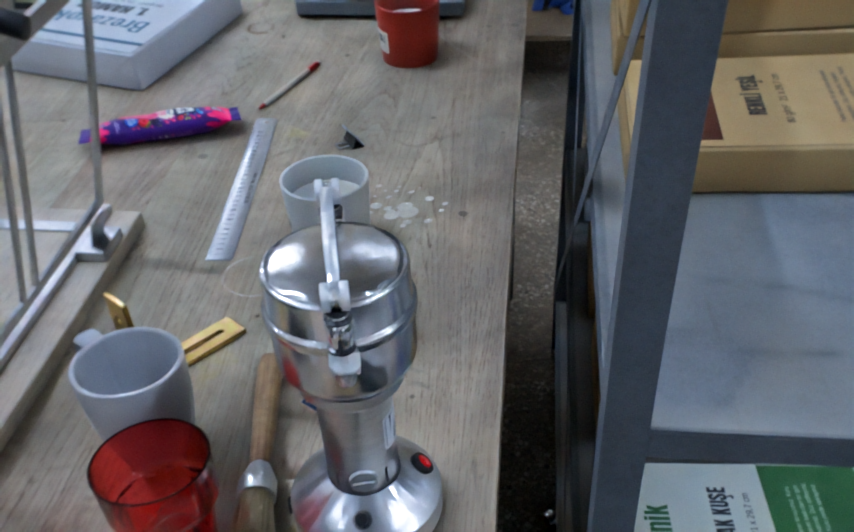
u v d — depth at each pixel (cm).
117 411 68.8
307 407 77.5
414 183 109.6
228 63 136.9
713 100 99.7
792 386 73.5
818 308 80.8
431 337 87.6
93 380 73.7
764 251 87.5
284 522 71.2
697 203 94.4
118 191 110.1
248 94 129.0
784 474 110.9
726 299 82.3
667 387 73.9
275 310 54.3
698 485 110.0
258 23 147.9
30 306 84.0
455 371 83.8
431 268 96.3
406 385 82.6
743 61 106.4
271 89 130.0
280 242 57.4
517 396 210.1
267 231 102.7
